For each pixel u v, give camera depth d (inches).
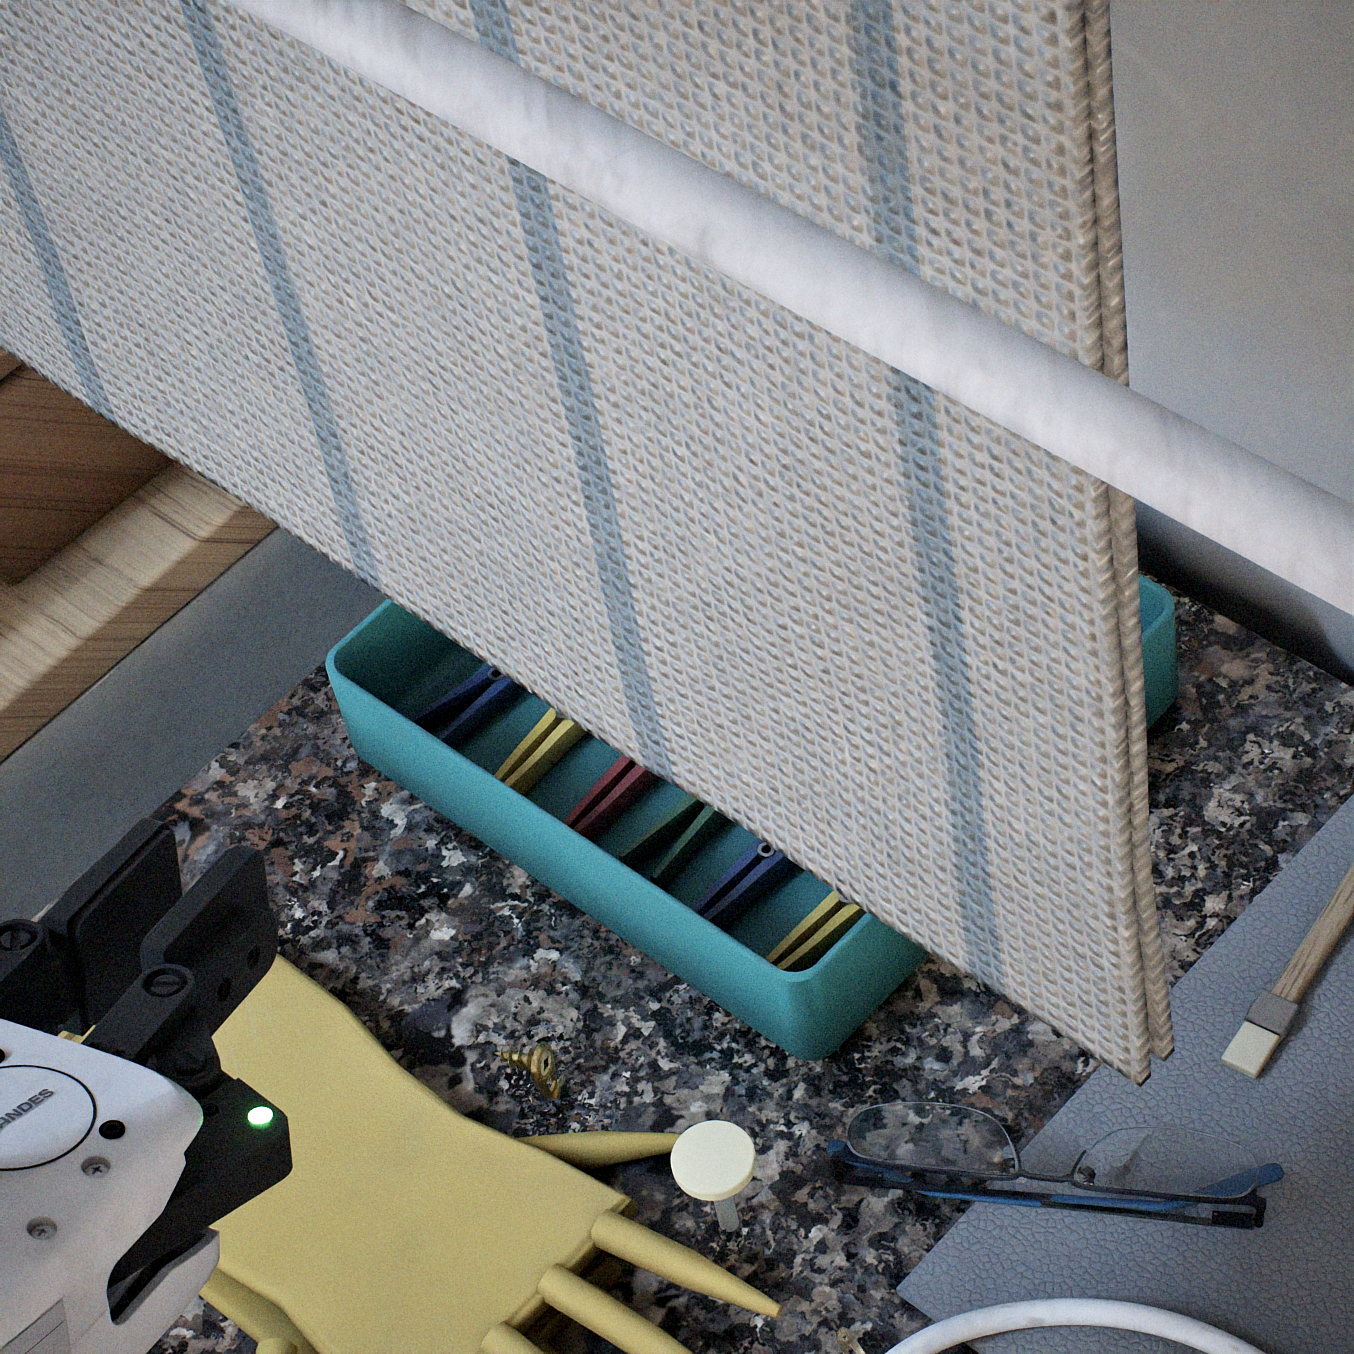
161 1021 28.60
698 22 20.55
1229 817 45.11
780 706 25.84
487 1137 42.69
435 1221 41.93
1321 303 42.24
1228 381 44.63
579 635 27.38
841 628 24.28
